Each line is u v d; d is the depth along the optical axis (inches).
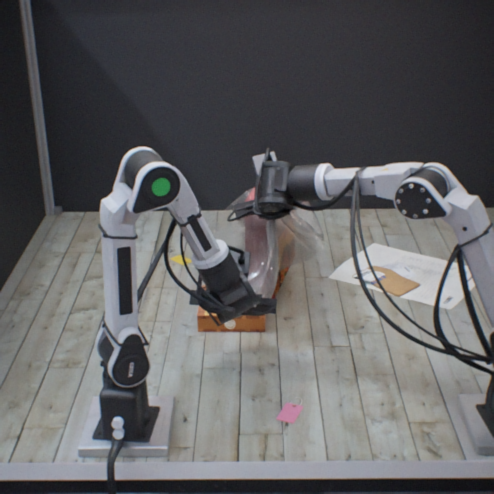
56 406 54.68
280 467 49.44
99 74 79.69
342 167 83.42
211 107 80.95
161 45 78.47
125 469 49.62
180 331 63.31
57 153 83.10
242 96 80.46
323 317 64.94
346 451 50.02
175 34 78.02
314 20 77.34
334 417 53.13
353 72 79.36
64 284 70.80
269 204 53.53
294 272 72.23
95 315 65.78
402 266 72.88
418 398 54.88
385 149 82.58
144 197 44.55
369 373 57.67
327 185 51.15
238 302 50.52
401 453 49.77
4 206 71.08
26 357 60.25
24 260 75.29
